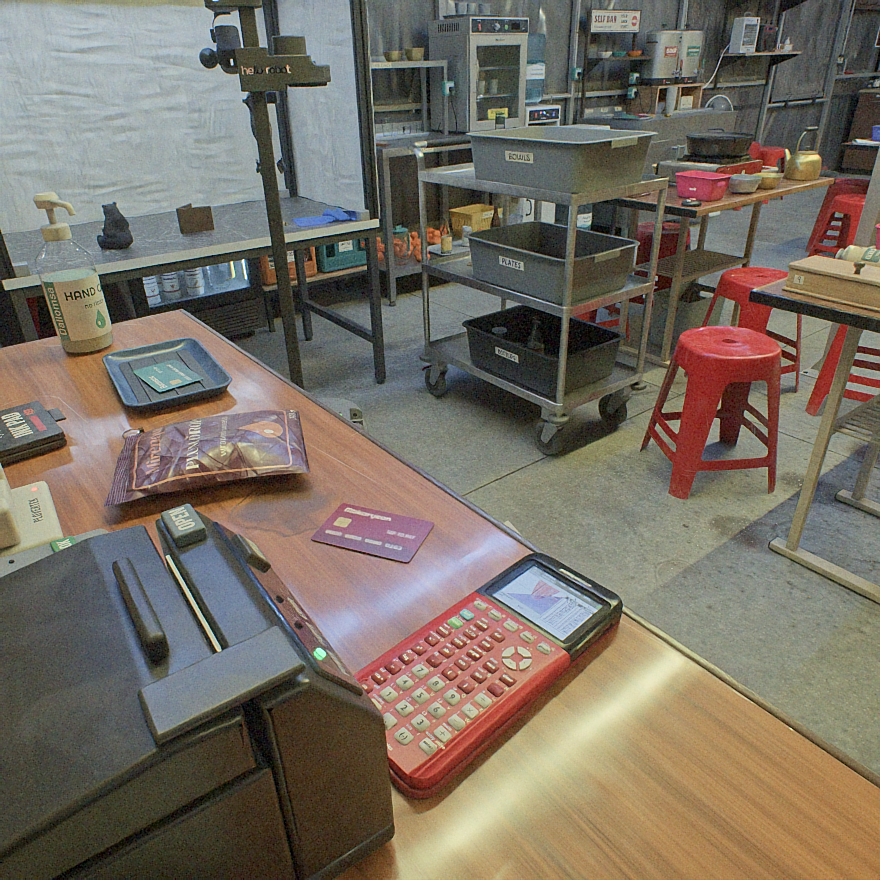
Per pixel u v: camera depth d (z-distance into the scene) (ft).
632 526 6.671
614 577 6.022
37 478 2.064
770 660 5.151
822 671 5.047
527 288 7.373
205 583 0.974
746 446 7.976
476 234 7.993
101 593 0.949
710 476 7.428
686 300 10.487
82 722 0.771
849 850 1.040
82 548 1.041
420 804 1.122
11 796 0.705
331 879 0.999
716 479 7.372
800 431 8.259
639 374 8.001
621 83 17.350
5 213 8.419
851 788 1.127
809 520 6.681
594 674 1.350
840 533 6.488
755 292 5.246
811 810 1.096
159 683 0.784
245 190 10.059
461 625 1.402
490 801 1.124
